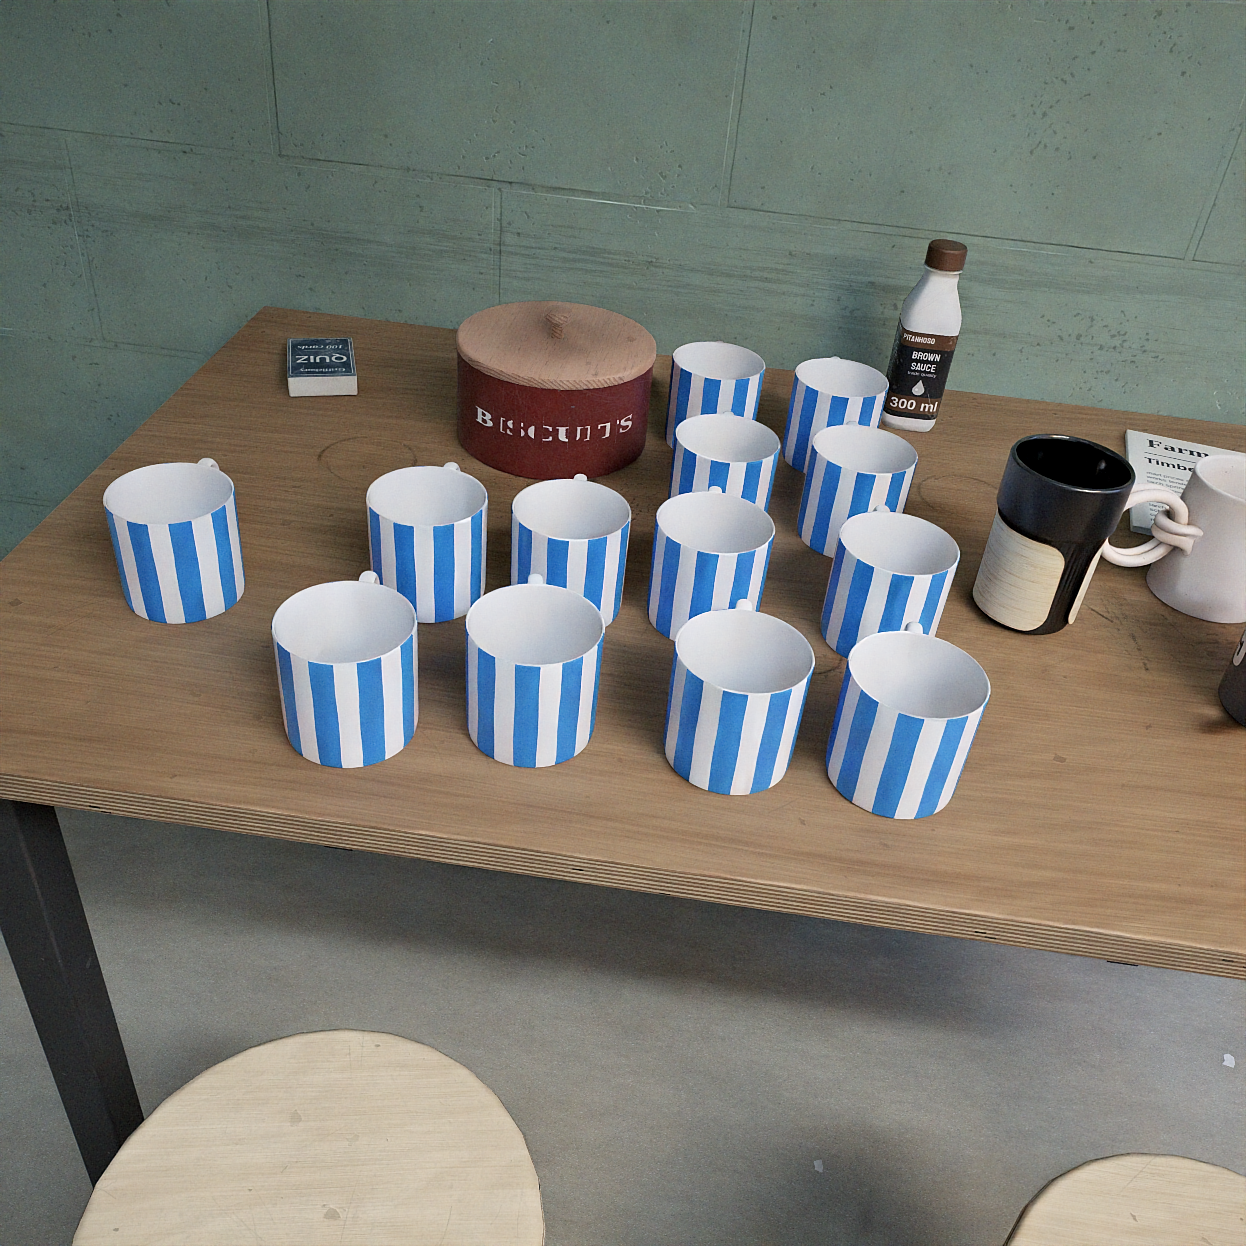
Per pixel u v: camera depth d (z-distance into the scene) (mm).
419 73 1095
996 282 1143
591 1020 1416
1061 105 1045
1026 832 680
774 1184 1267
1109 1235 795
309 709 653
